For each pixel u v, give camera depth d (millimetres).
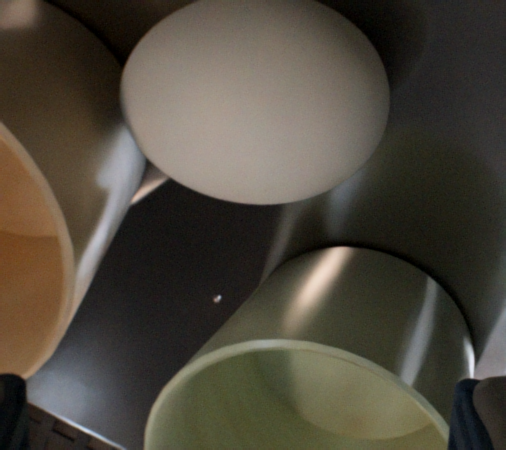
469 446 135
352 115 231
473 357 289
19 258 287
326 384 301
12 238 293
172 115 231
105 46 269
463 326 284
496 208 275
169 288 300
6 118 219
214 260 294
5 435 129
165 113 232
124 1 265
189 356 309
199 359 243
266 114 226
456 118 266
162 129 234
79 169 236
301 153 230
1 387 133
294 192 239
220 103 226
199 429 276
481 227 278
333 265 273
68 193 228
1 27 244
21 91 229
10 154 284
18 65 235
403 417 302
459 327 280
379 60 240
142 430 324
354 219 282
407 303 265
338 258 277
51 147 228
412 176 274
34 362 242
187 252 294
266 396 302
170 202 288
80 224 232
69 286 231
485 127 266
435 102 265
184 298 301
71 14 269
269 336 239
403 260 283
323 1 258
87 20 269
